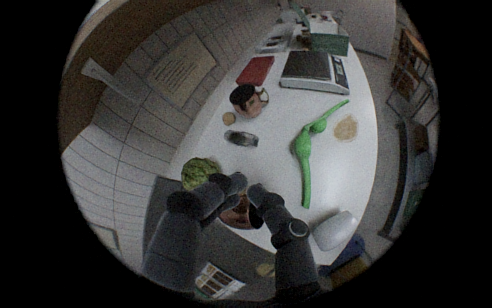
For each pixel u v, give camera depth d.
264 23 0.680
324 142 0.245
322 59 0.310
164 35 0.225
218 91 0.472
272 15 0.758
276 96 0.389
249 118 0.371
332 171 0.199
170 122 0.333
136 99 0.212
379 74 0.855
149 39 0.189
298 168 0.243
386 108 0.660
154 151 0.287
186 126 0.393
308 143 0.210
